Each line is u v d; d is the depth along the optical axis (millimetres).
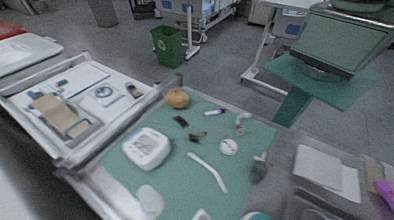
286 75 675
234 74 2243
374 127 1590
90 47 2879
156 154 392
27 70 852
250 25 3490
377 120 1649
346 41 514
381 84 2046
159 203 361
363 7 476
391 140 1486
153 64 2454
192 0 2180
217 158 437
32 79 881
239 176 403
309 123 1635
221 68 2351
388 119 1656
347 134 1538
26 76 857
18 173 455
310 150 427
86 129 523
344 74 563
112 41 3037
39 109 550
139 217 348
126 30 3398
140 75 2260
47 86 756
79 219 490
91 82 773
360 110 1747
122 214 352
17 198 286
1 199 285
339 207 325
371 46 473
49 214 385
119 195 378
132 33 3284
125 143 436
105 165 428
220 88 2038
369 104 1807
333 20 517
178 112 555
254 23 3568
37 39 1013
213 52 2686
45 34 3315
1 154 482
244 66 2379
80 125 569
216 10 2457
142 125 518
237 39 3017
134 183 394
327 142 1482
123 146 466
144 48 2821
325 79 633
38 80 904
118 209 359
